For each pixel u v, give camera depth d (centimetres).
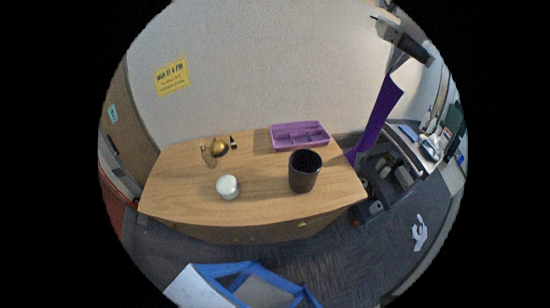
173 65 27.8
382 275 45.0
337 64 41.7
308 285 58.1
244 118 54.2
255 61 37.8
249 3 19.3
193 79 35.8
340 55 38.6
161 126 44.1
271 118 56.8
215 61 33.9
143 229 65.1
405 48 7.4
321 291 51.6
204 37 25.3
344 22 26.6
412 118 71.2
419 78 41.1
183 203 29.4
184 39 22.2
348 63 41.2
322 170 39.0
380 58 37.5
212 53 31.2
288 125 54.1
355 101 55.9
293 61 39.9
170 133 48.8
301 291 44.2
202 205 29.9
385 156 71.3
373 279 45.9
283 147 42.4
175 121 45.5
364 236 83.9
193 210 28.3
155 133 45.2
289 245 87.9
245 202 31.7
